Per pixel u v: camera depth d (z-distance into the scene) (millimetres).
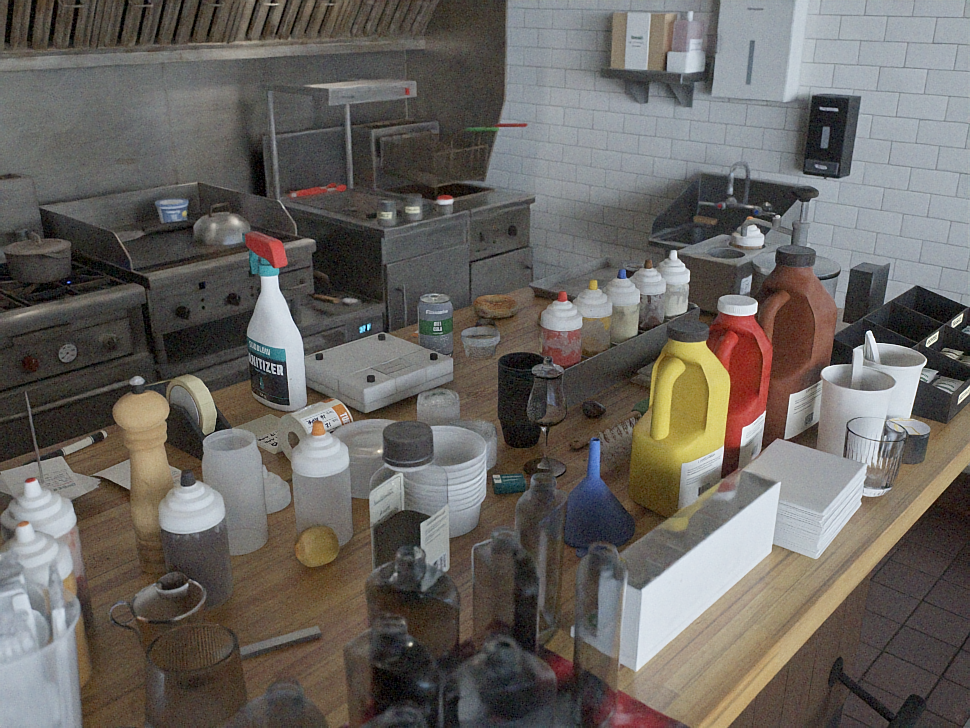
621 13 3543
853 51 3155
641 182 3856
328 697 924
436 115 4211
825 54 3219
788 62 3203
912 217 3172
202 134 3587
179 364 2874
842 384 1414
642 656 962
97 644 996
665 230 3523
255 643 989
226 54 3438
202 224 3103
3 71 3010
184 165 3564
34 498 952
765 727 1879
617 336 1679
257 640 1004
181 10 3231
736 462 1323
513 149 4267
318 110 3959
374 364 1605
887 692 2475
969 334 1774
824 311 1395
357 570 1126
